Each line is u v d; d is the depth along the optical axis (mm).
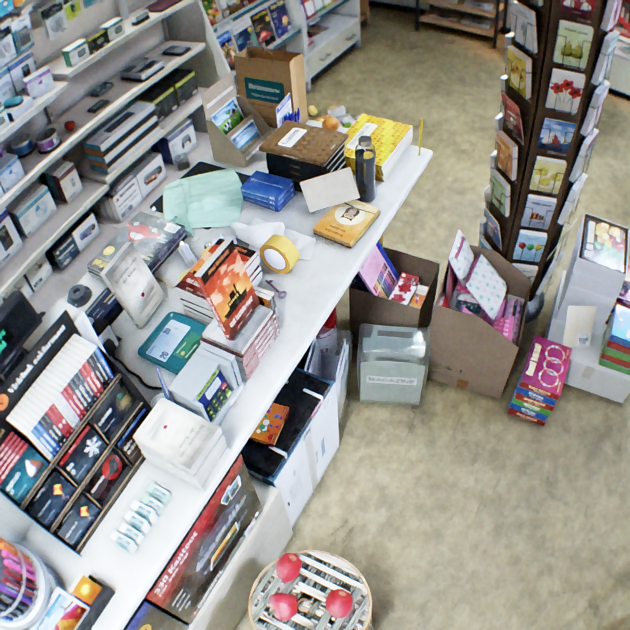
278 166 1947
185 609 1491
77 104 2880
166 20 3299
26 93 2466
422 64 4735
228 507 1541
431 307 2771
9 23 1959
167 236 1813
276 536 2037
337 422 2315
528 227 2353
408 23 5408
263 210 1938
